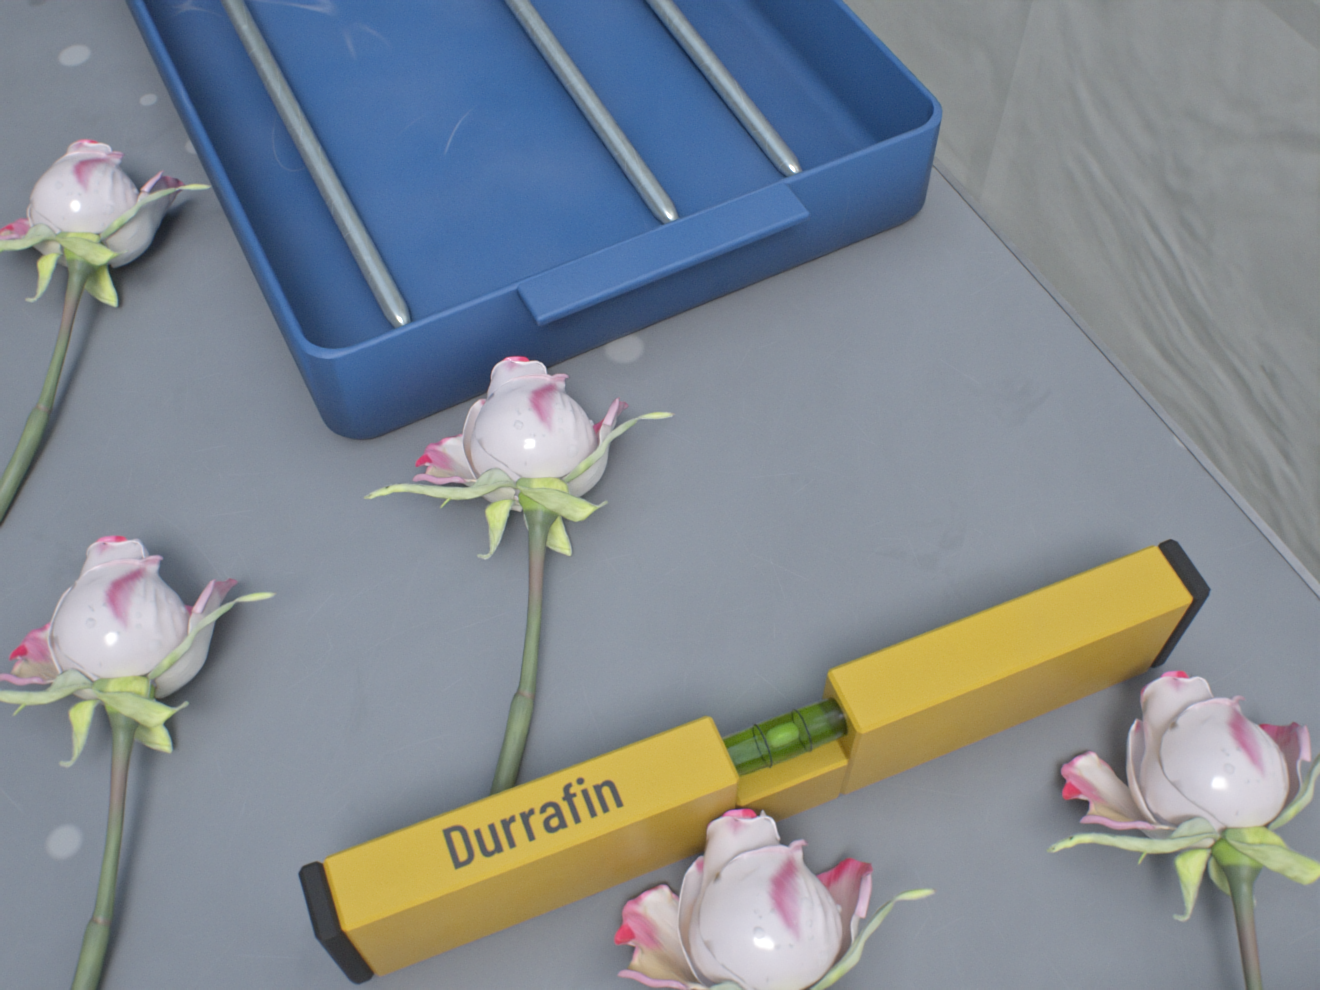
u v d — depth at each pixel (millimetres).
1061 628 340
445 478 388
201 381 434
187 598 390
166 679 355
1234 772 323
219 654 380
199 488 411
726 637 385
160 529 403
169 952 335
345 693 374
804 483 414
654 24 526
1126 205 610
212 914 340
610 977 333
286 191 475
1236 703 344
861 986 332
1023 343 444
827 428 425
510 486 382
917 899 344
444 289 450
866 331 446
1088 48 590
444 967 334
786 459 418
